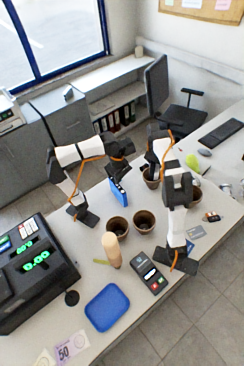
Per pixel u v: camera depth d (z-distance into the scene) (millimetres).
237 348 1465
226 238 1838
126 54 2697
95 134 2708
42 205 2369
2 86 1965
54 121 2120
